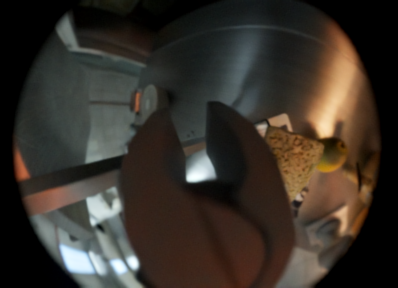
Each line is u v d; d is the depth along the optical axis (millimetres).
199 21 186
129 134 1547
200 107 273
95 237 1117
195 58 244
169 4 616
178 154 77
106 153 1265
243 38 145
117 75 911
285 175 69
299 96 117
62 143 68
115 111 1153
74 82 96
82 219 58
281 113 150
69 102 90
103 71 721
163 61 340
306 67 86
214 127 62
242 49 158
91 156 1027
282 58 113
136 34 263
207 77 237
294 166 63
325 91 73
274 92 149
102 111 976
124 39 239
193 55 245
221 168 74
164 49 323
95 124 953
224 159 63
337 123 67
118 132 1342
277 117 148
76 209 57
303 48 70
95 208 1215
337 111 62
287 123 137
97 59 442
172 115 357
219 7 128
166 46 326
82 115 198
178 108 330
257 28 113
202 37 207
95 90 761
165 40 304
